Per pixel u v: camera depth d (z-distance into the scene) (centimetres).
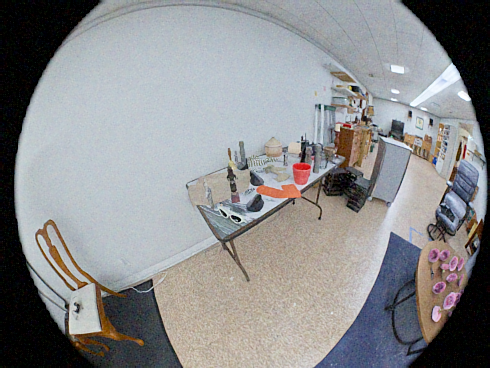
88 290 31.0
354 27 48.1
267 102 109.8
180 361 34.1
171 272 101.5
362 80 225.3
